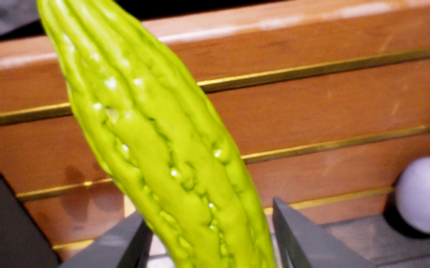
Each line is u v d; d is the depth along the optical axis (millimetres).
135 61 94
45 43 255
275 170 359
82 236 382
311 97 305
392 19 268
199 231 114
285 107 308
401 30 276
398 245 422
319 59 282
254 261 130
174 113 99
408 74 305
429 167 347
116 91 94
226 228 118
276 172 362
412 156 378
